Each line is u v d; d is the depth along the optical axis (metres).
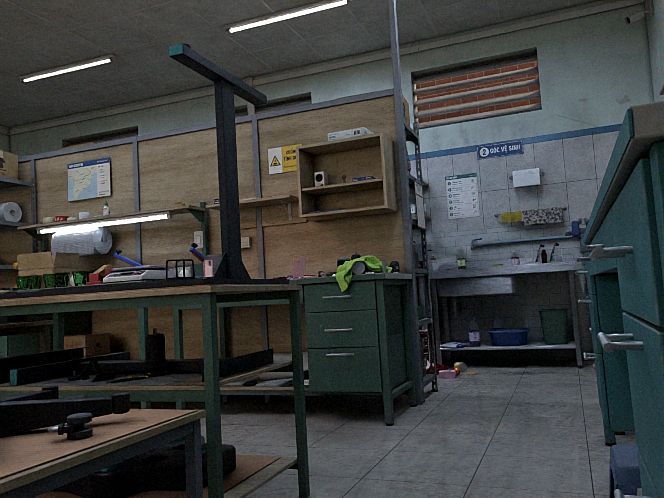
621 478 1.408
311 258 3.990
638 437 0.902
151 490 1.836
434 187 5.870
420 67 5.997
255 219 4.148
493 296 5.597
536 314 5.448
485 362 5.516
